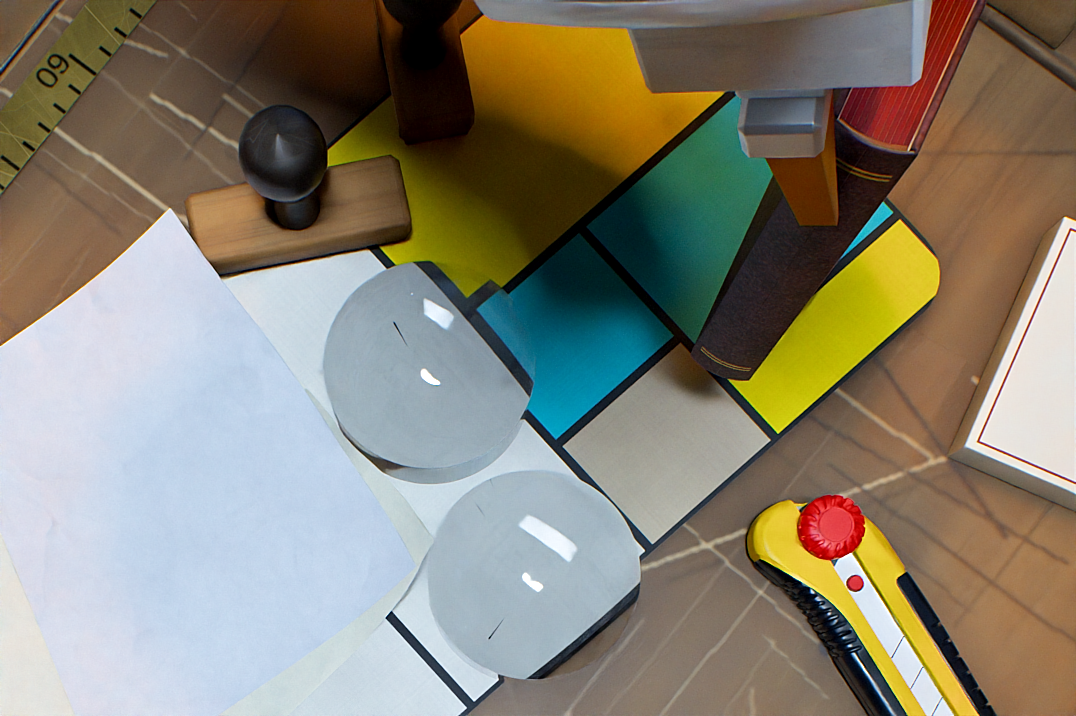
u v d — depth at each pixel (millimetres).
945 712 513
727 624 528
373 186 511
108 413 526
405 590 510
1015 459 511
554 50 533
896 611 509
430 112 512
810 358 528
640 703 527
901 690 508
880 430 530
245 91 536
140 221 534
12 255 535
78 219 535
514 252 530
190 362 524
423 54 502
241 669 522
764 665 527
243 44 537
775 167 293
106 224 534
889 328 529
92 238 535
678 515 526
